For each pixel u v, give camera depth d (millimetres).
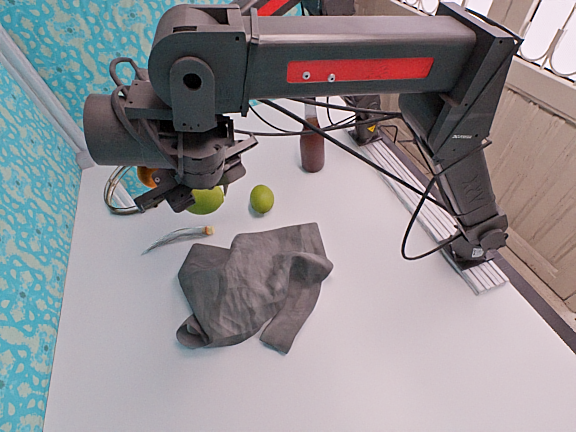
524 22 1070
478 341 504
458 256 566
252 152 878
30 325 539
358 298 572
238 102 240
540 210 1278
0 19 678
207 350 543
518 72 1145
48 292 609
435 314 538
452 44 238
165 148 263
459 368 483
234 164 402
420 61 245
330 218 697
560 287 1284
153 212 772
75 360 558
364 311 556
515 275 569
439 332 519
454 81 264
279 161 841
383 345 516
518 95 1201
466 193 395
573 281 1221
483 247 495
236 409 481
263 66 225
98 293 641
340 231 672
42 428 494
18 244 573
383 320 542
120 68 823
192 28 206
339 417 460
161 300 615
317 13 533
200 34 199
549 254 1295
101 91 849
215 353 538
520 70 1136
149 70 210
